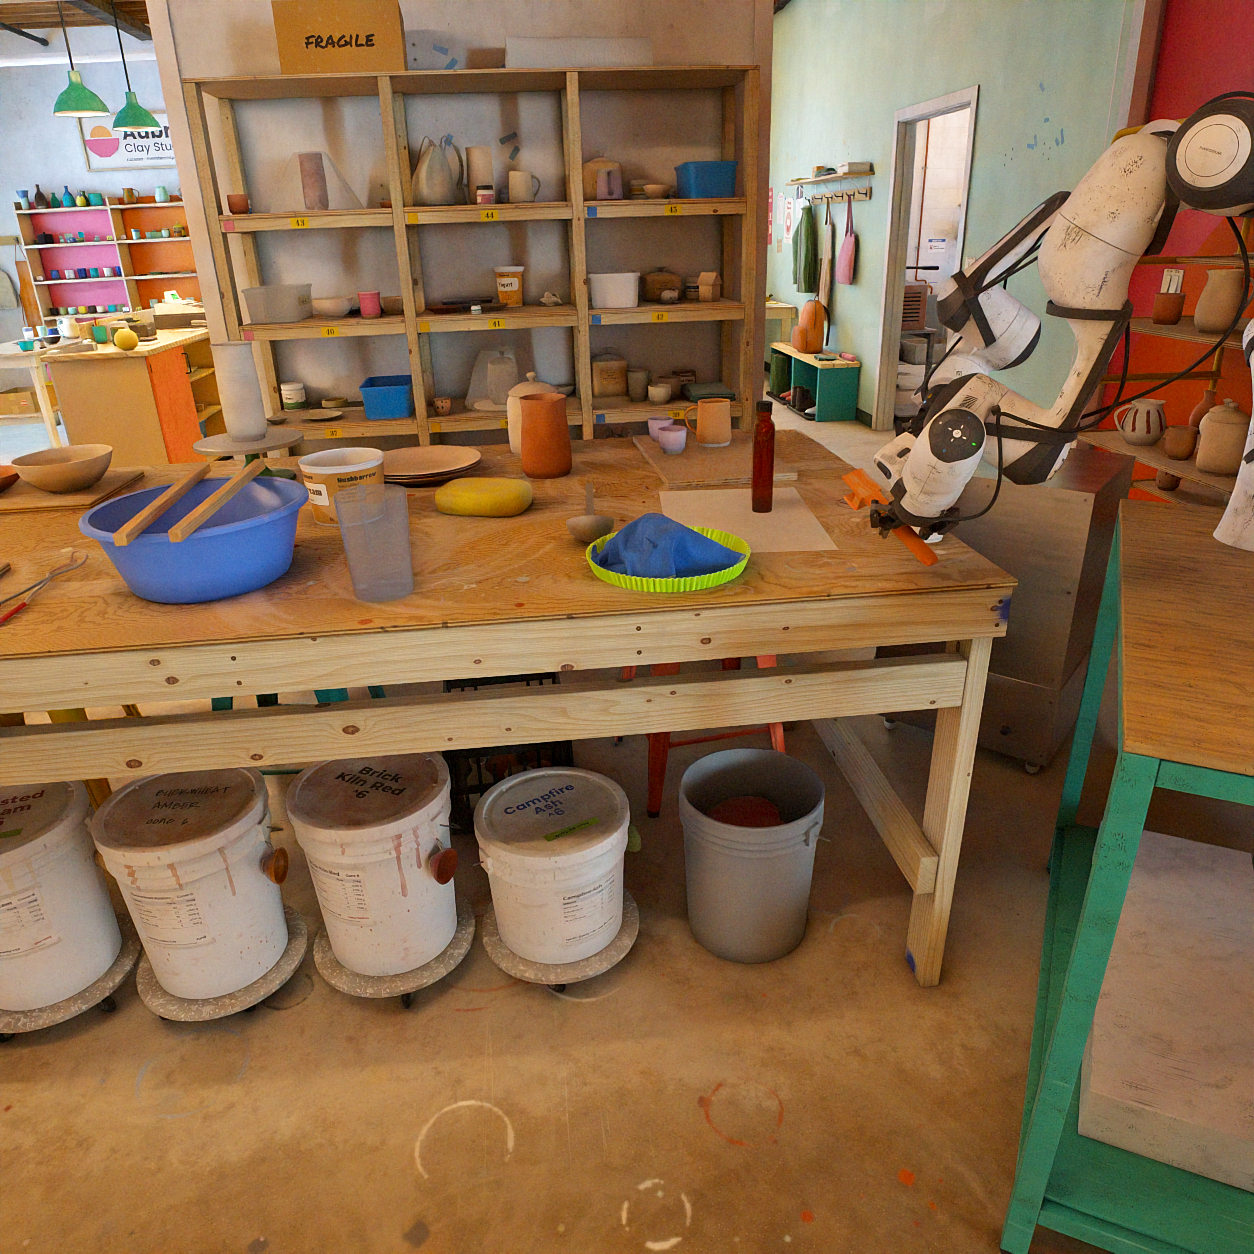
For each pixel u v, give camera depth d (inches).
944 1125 60.50
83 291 356.17
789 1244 53.59
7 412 274.34
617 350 146.37
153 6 119.94
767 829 68.18
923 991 71.40
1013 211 182.76
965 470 45.33
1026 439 45.54
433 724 57.09
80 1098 64.11
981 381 46.68
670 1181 57.56
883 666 59.44
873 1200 55.90
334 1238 54.61
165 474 88.88
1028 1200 49.63
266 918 69.47
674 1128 61.06
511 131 131.81
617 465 86.08
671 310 128.24
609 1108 62.64
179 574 54.47
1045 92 167.92
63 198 336.37
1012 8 176.10
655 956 75.90
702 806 79.33
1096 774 98.54
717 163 122.26
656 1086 64.18
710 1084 64.20
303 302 128.21
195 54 123.19
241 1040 68.79
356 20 112.08
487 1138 60.74
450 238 136.73
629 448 92.65
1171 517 65.37
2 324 357.59
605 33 128.06
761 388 151.11
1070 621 89.12
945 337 403.41
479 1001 71.91
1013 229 55.67
